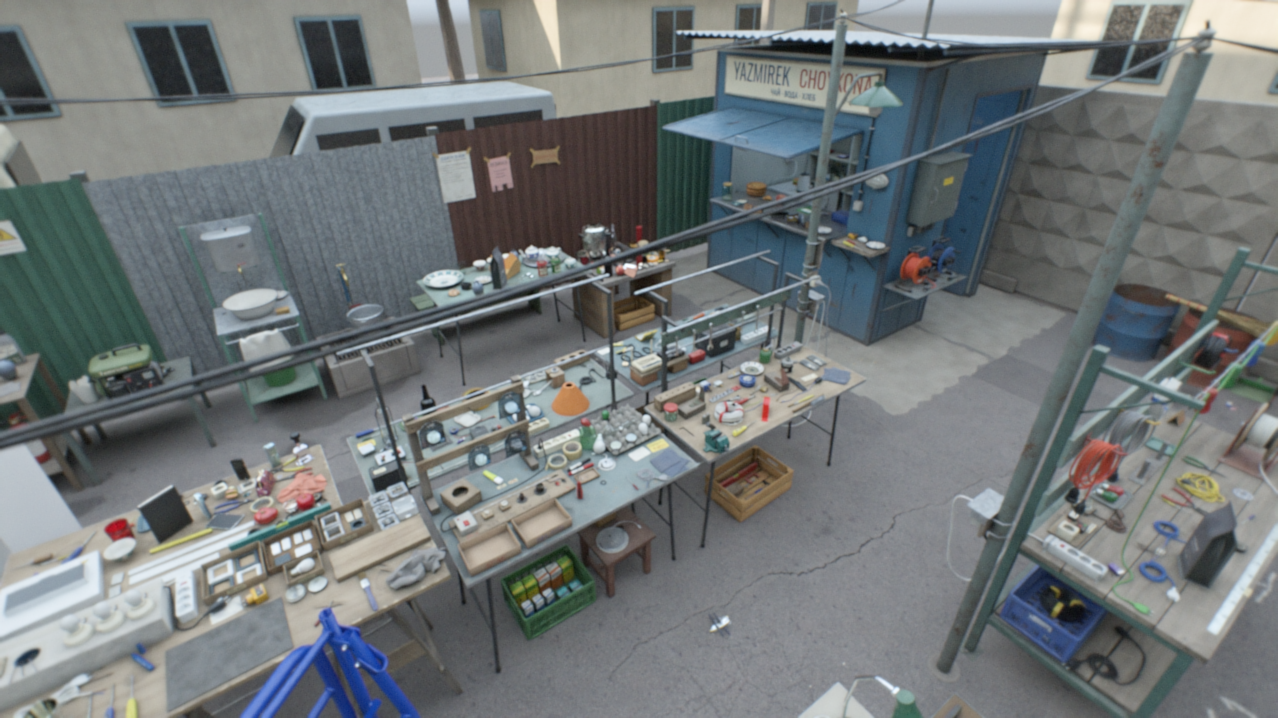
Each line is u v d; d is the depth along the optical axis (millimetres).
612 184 6299
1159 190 4986
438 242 5487
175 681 1941
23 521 2661
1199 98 4634
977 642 2821
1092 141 5265
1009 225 6045
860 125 4740
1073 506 2608
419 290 5570
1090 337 1861
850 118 4795
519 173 5669
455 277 4977
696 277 6726
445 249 5534
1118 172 5162
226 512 2685
